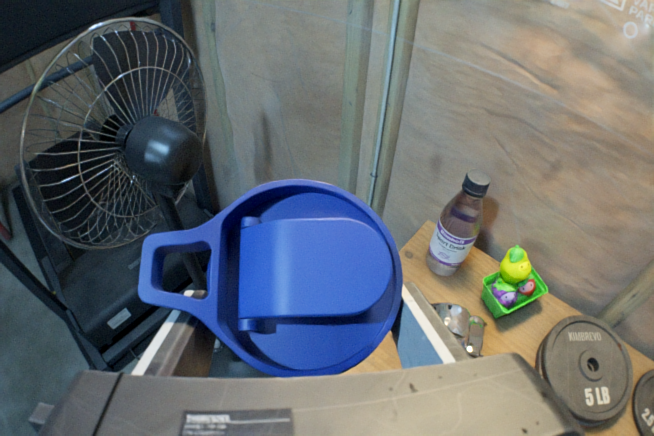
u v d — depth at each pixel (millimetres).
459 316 505
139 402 52
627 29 321
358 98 728
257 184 1229
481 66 509
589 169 468
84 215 530
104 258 1257
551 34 413
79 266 1260
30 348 1198
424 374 60
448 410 52
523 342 539
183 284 1489
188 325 98
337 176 966
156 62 542
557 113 460
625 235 464
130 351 1222
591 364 483
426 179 734
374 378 60
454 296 606
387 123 705
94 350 1181
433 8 519
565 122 457
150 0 857
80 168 477
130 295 1177
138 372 74
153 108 567
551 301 593
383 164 779
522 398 52
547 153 511
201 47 1011
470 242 561
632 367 483
